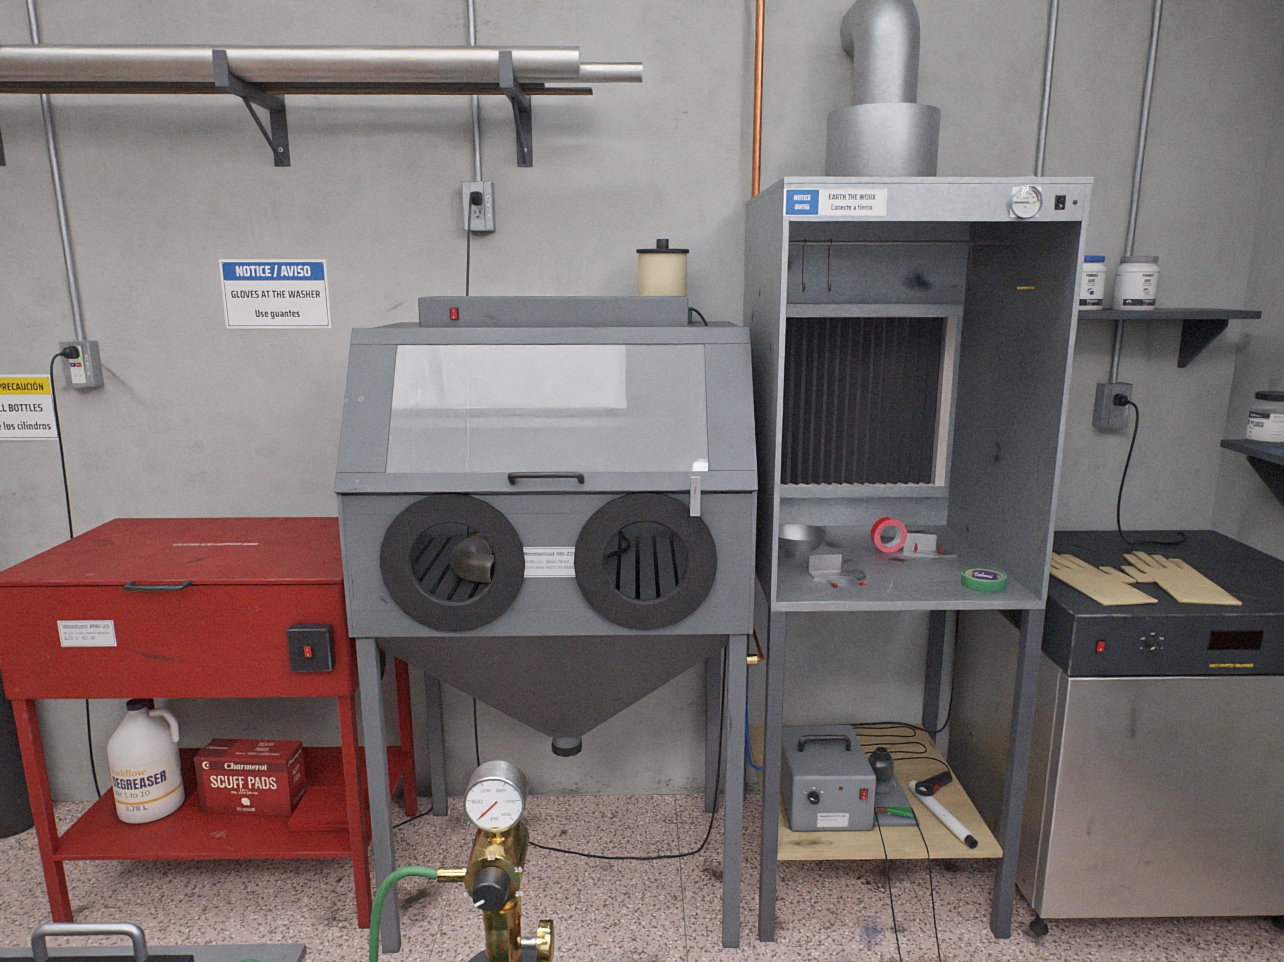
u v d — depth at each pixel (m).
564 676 1.979
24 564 1.984
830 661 2.568
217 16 2.143
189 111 2.192
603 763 2.631
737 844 1.984
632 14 2.160
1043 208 1.694
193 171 2.224
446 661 1.927
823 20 2.171
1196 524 2.492
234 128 2.203
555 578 1.819
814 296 2.302
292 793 2.201
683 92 2.203
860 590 1.943
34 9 2.118
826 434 2.354
